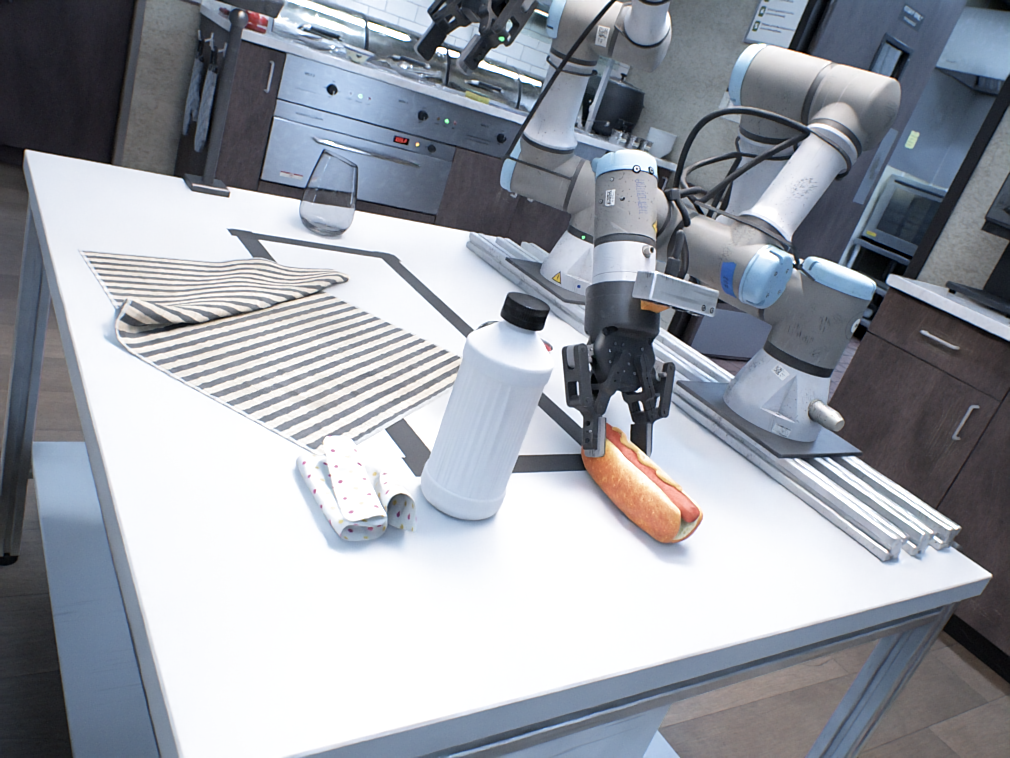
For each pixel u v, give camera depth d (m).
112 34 3.187
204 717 0.391
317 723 0.410
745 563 0.719
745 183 0.937
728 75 3.816
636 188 0.776
